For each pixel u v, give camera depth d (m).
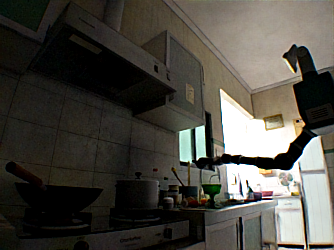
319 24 2.457
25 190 0.543
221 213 1.003
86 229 0.566
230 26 2.632
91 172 1.116
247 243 1.260
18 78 0.905
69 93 1.111
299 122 3.301
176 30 2.305
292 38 2.768
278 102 3.914
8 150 0.814
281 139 3.695
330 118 0.699
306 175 2.918
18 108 0.883
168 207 1.055
